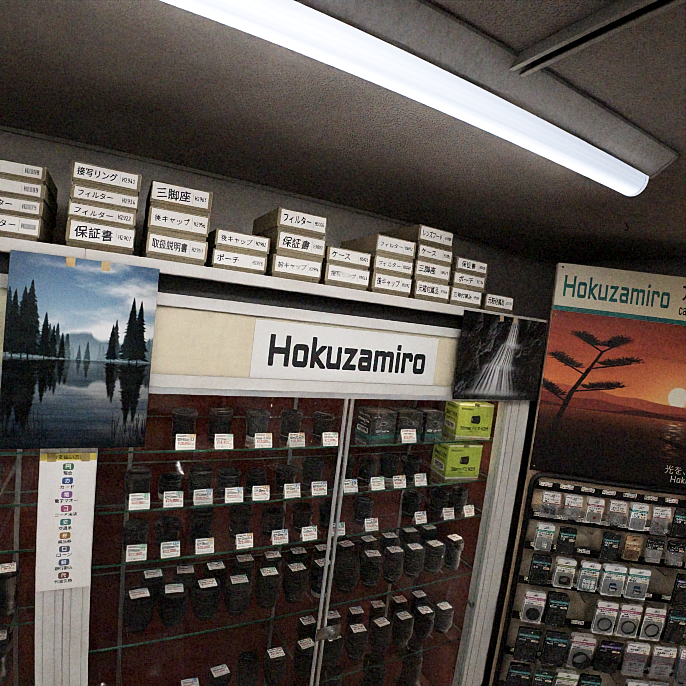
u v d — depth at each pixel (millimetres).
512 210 1515
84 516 1006
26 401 912
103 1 634
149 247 1029
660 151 880
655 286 1619
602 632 1575
